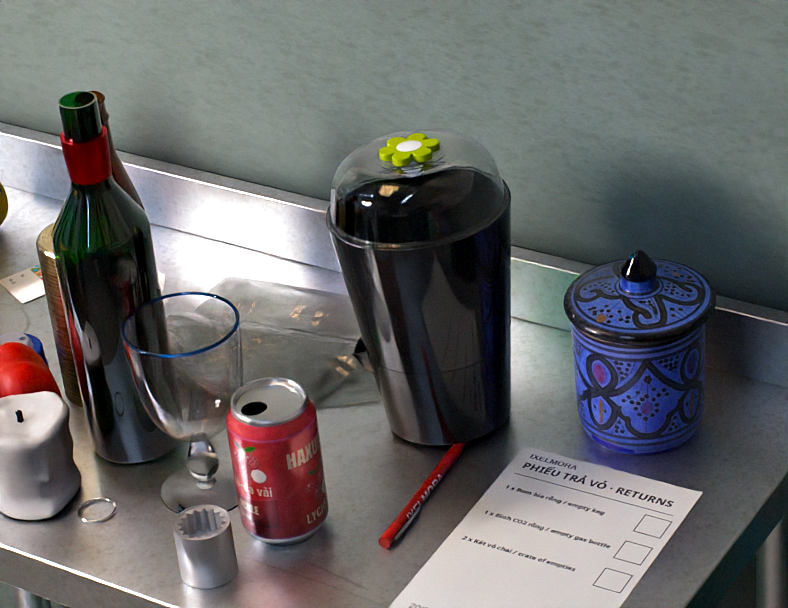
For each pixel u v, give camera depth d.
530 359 1.872
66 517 1.745
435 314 1.698
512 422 1.800
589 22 1.767
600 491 1.715
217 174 2.073
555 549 1.662
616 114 1.798
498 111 1.860
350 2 1.887
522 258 1.891
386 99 1.919
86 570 1.688
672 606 1.599
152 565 1.687
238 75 1.997
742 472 1.721
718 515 1.680
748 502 1.690
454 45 1.850
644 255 1.702
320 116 1.969
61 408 1.735
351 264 1.701
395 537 1.680
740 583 1.979
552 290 1.888
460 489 1.733
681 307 1.699
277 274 2.018
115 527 1.729
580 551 1.658
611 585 1.623
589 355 1.715
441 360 1.722
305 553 1.683
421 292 1.686
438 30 1.851
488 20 1.819
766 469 1.721
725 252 1.808
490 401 1.762
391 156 1.696
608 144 1.817
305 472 1.658
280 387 1.671
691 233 1.817
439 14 1.843
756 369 1.814
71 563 1.697
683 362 1.708
